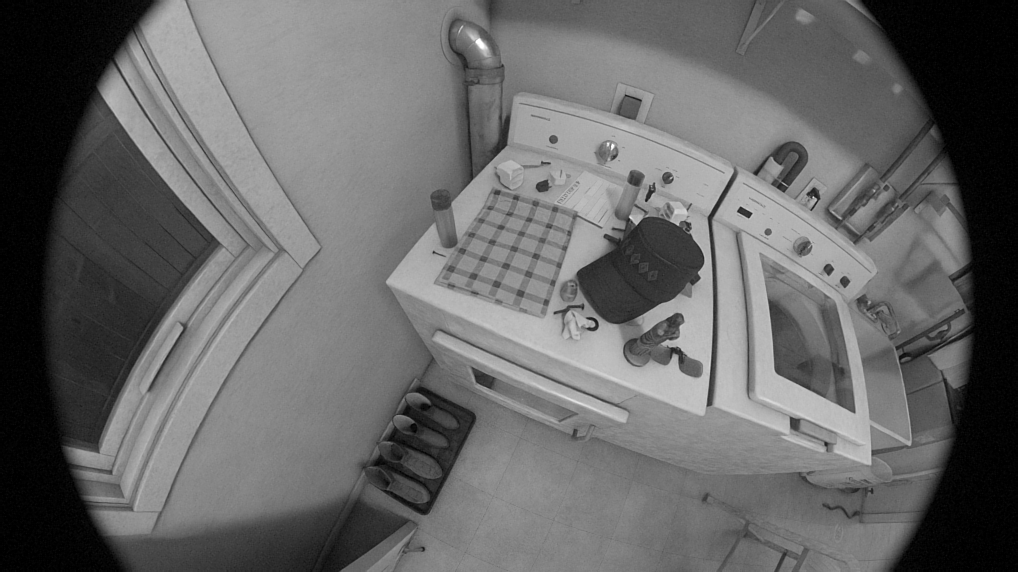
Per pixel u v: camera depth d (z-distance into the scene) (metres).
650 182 0.700
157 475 0.201
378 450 1.090
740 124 0.550
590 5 0.477
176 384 0.254
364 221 0.593
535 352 0.481
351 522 0.953
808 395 0.387
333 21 0.266
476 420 1.246
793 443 0.393
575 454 1.175
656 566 0.875
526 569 0.901
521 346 0.485
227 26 0.141
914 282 0.410
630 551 0.927
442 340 0.610
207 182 0.252
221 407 0.349
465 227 0.603
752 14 0.301
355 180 0.511
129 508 0.137
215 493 0.332
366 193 0.559
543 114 0.689
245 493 0.417
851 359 0.426
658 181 0.687
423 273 0.536
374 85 0.423
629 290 0.470
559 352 0.463
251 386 0.416
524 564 0.913
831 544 0.713
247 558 0.408
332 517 0.850
